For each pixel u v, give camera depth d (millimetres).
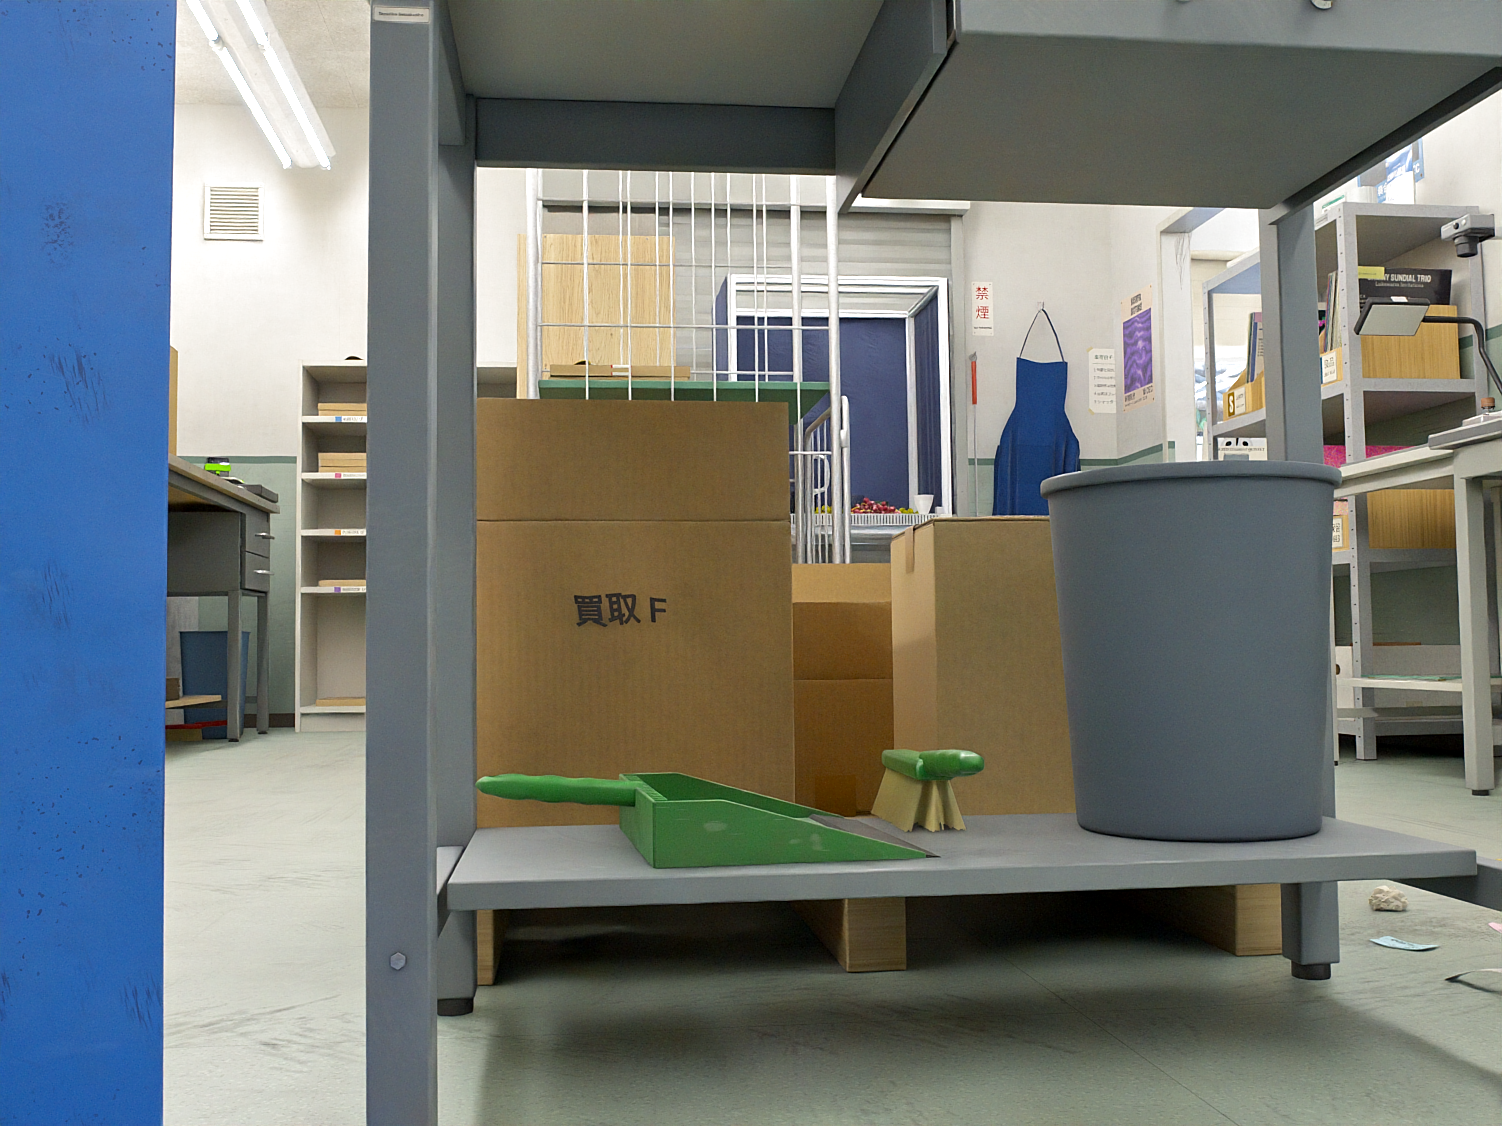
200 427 6246
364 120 6405
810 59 1256
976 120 1136
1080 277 6734
